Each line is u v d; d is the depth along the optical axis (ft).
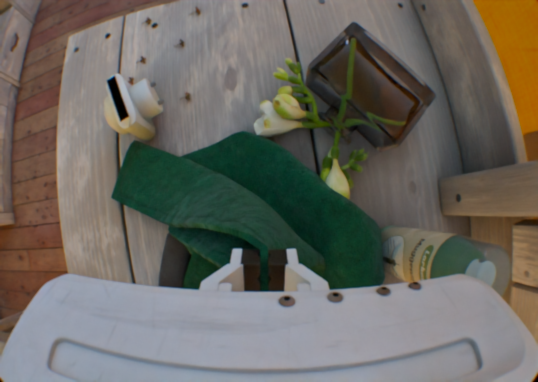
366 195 0.874
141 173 0.806
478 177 0.649
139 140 0.875
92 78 0.886
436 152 0.889
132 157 0.810
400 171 0.882
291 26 0.921
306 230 0.764
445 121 0.898
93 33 0.900
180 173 0.802
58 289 0.301
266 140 0.803
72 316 0.262
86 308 0.280
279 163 0.781
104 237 0.849
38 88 3.743
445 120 0.898
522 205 0.477
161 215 0.757
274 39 0.906
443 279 0.341
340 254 0.706
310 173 0.754
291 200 0.776
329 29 0.912
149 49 0.898
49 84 3.750
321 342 0.261
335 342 0.259
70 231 0.846
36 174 3.644
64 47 3.803
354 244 0.694
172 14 0.909
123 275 0.842
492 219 0.730
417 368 0.218
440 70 0.892
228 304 0.317
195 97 0.887
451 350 0.228
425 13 0.860
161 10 0.911
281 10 0.916
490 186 0.599
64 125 0.872
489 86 0.648
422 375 0.207
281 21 0.912
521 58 0.753
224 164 0.854
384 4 0.928
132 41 0.900
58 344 0.223
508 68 0.858
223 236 0.635
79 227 0.848
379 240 0.721
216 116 0.884
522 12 0.636
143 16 0.908
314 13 0.916
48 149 3.677
